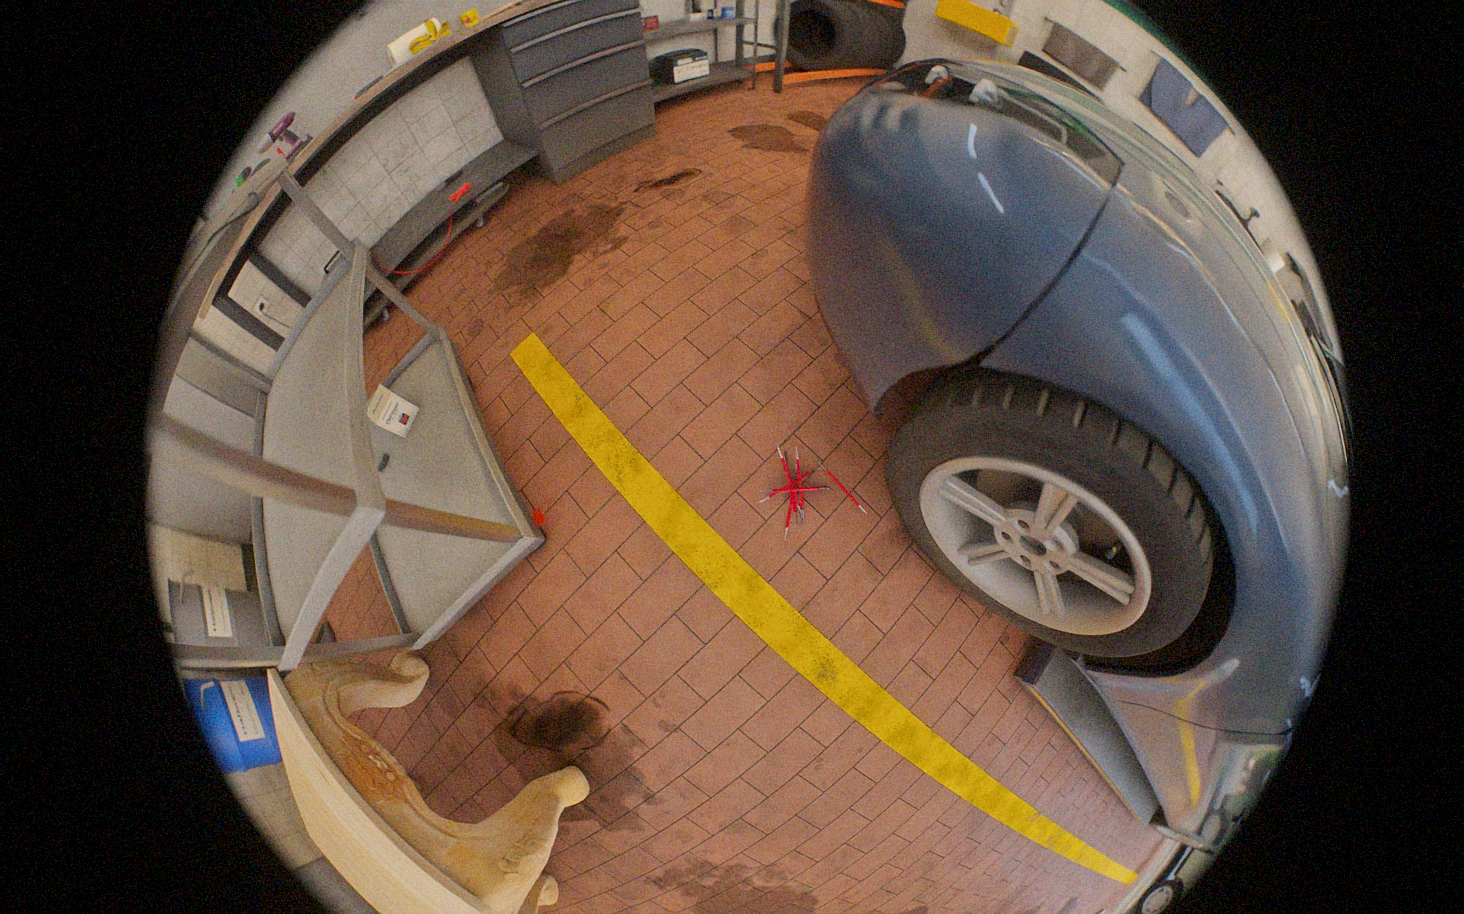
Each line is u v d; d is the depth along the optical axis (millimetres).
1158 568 222
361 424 263
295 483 138
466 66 507
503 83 599
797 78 1380
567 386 875
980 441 386
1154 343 143
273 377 289
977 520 675
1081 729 561
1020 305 238
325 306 328
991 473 557
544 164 1024
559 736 659
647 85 927
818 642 743
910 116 257
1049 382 297
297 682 219
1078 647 446
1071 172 158
